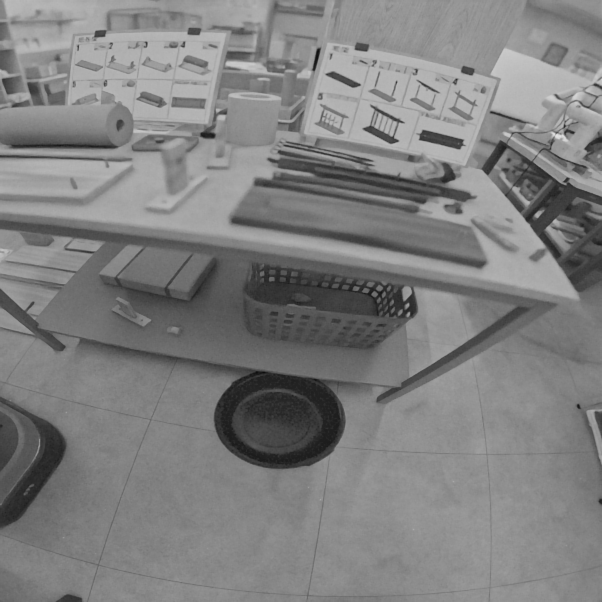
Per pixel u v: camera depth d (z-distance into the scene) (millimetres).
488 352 1364
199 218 446
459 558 721
